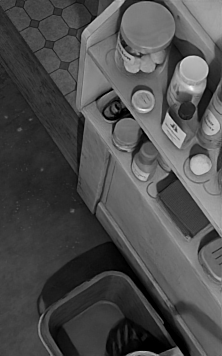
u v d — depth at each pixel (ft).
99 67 3.713
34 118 7.764
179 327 6.779
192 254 4.137
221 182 3.428
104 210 7.010
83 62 3.868
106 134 4.361
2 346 6.849
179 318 6.694
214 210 3.461
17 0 8.294
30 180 7.497
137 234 6.520
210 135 3.426
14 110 7.775
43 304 7.036
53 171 7.561
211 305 5.674
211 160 3.558
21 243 7.239
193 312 6.250
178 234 4.173
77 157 7.633
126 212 6.451
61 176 7.549
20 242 7.242
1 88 7.856
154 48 3.368
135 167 4.170
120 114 4.374
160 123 3.604
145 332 6.675
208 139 3.472
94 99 4.421
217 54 3.370
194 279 5.706
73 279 7.158
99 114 4.406
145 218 6.014
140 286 7.201
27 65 7.979
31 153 7.610
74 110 7.849
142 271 6.895
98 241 7.329
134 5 3.438
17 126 7.709
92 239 7.330
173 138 3.501
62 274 7.165
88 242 7.314
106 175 6.383
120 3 3.549
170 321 6.971
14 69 7.944
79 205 7.451
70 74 8.008
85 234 7.342
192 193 3.493
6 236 7.250
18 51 8.033
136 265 6.982
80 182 7.137
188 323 6.601
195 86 3.359
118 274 6.321
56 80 7.962
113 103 4.381
